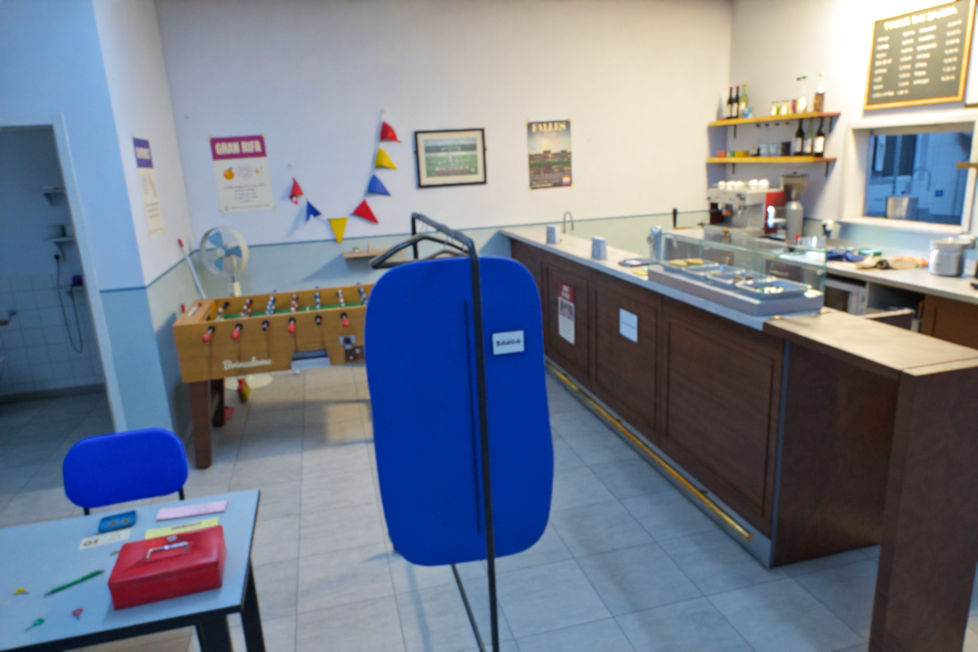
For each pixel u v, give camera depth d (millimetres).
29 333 5239
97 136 3556
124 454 2525
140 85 4201
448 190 5784
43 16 3370
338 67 5329
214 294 5512
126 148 3720
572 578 2785
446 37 5476
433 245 5868
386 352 1857
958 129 4229
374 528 3240
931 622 2105
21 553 1844
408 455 1948
